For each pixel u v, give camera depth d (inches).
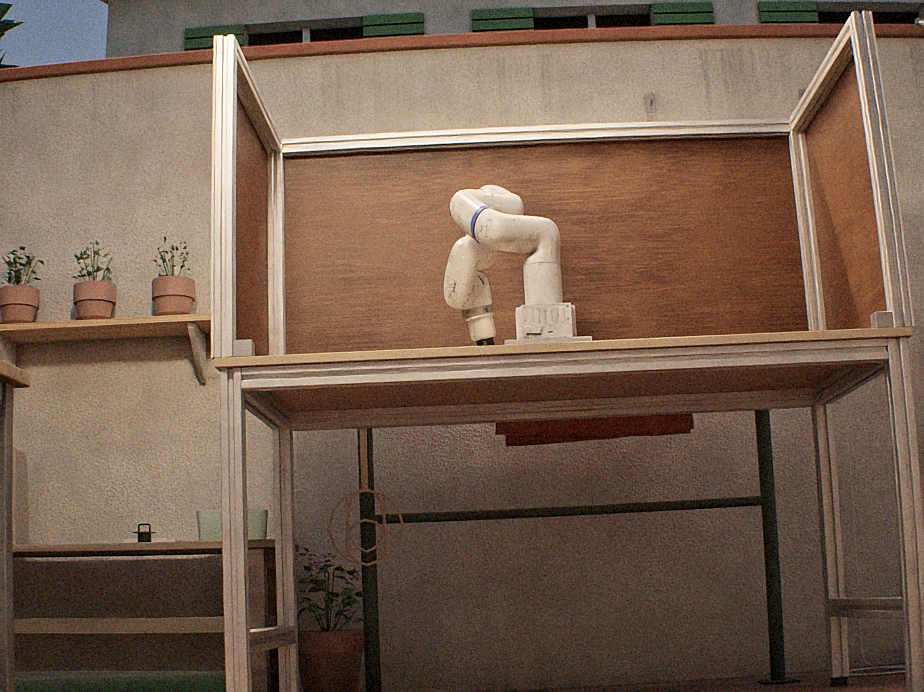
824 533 125.07
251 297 122.53
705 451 149.11
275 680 142.14
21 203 158.22
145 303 155.08
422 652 146.06
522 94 158.21
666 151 135.27
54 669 147.15
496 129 134.76
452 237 134.33
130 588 148.66
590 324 132.07
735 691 125.75
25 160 159.30
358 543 148.69
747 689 127.00
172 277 148.75
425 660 145.88
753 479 148.26
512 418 128.38
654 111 156.92
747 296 132.02
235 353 104.03
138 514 150.28
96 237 156.93
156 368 153.51
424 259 134.00
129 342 154.24
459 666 145.60
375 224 134.91
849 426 148.95
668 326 131.74
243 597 100.64
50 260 156.63
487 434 150.50
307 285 133.94
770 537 134.48
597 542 147.65
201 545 132.75
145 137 159.15
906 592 99.01
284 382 103.76
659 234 133.59
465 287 118.33
